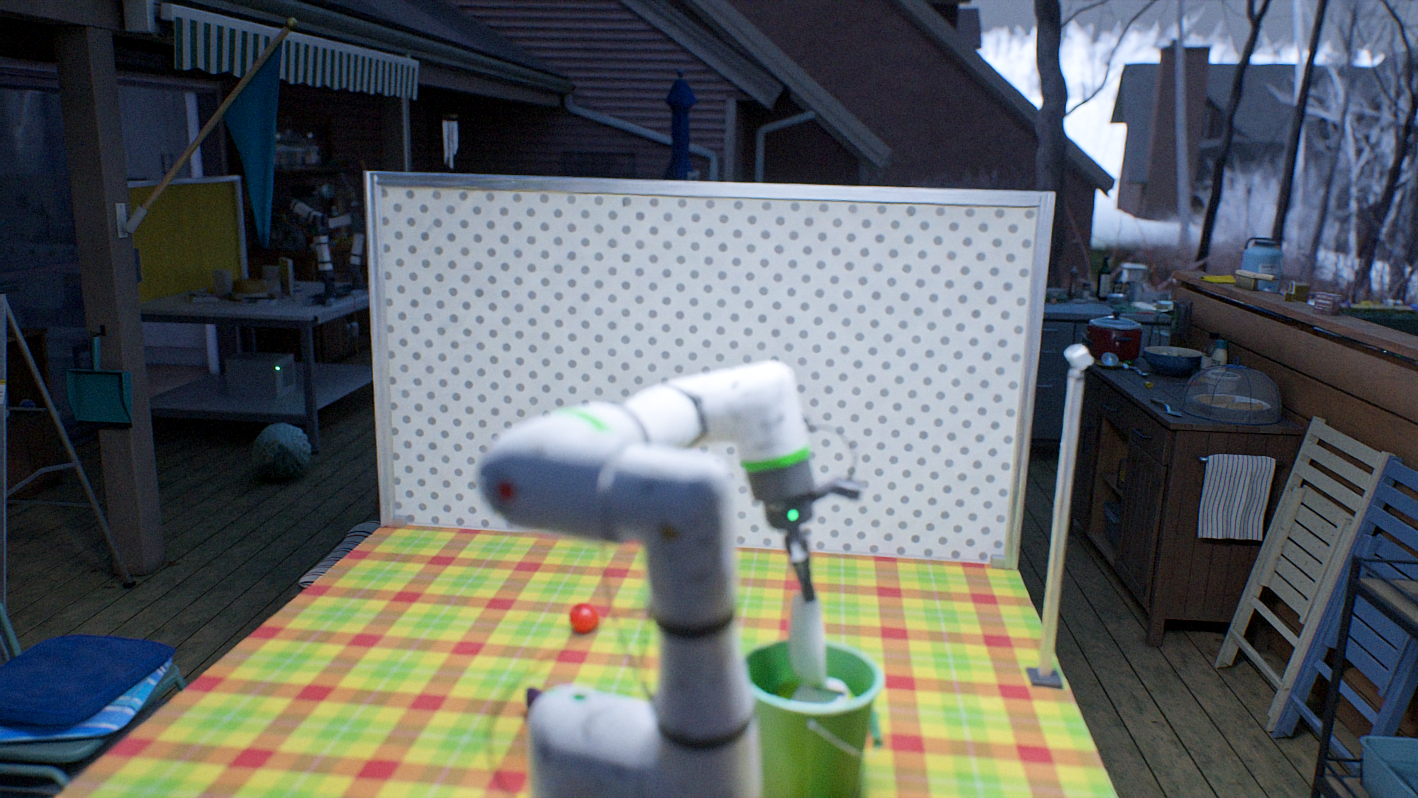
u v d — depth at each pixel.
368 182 2.464
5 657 2.506
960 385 2.439
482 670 1.957
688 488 1.087
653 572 1.139
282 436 5.391
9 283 3.565
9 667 2.322
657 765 1.288
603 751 1.310
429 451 2.630
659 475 1.102
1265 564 3.627
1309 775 3.139
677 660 1.187
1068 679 3.668
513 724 1.779
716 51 11.399
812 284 2.425
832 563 2.503
